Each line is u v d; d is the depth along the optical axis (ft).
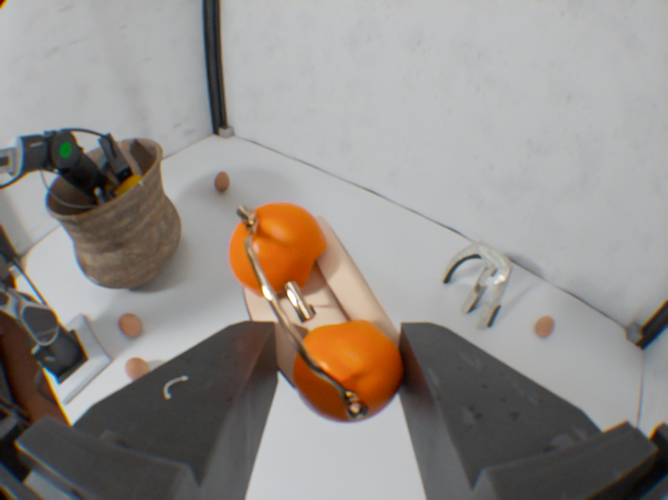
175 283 1.955
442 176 2.320
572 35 1.179
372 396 0.282
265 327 0.331
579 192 1.706
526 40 1.392
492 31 1.484
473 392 0.213
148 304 1.813
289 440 1.354
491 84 1.709
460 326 1.888
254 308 0.383
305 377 0.294
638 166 1.317
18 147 0.820
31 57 1.228
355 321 0.328
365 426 1.433
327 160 2.905
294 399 1.511
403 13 1.733
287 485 1.189
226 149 3.231
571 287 2.095
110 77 2.068
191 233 2.296
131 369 1.328
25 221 1.870
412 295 2.042
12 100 1.269
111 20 1.721
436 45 1.748
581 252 1.895
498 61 1.589
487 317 1.789
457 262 1.880
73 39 1.518
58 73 1.579
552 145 1.677
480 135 1.966
